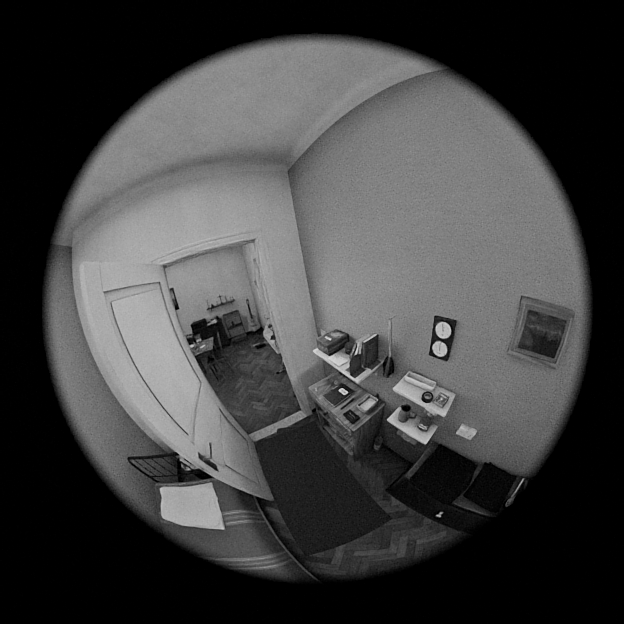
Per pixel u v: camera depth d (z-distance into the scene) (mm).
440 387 623
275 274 1338
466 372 490
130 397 237
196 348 2597
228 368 3134
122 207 411
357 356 904
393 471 891
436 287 563
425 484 358
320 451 745
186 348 957
